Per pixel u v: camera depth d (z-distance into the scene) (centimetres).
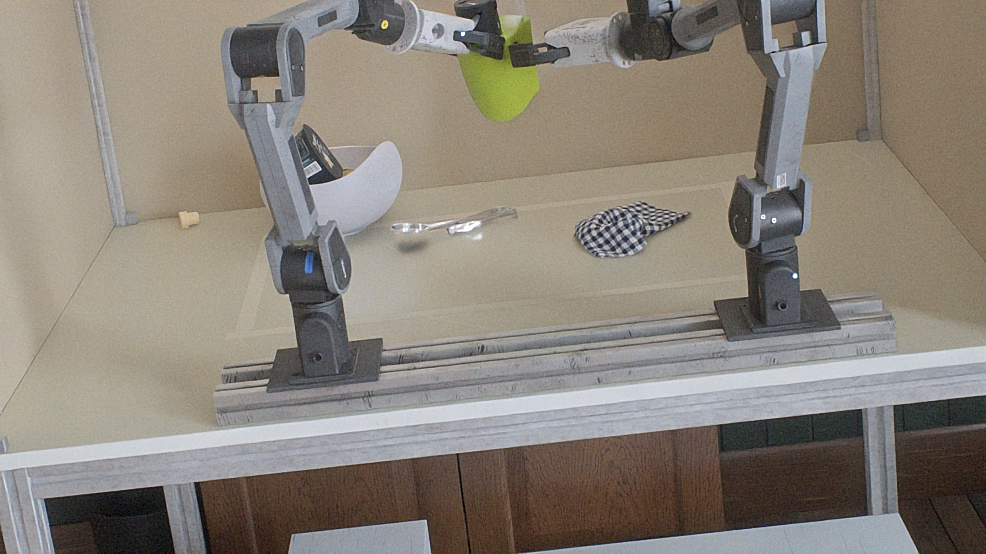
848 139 321.3
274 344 257.3
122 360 258.2
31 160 273.2
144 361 256.8
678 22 235.7
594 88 318.1
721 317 233.9
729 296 254.4
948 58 264.2
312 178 292.4
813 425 389.5
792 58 213.3
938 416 389.2
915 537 377.4
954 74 261.7
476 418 231.0
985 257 255.5
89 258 302.3
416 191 322.2
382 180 296.0
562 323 252.0
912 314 240.2
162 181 322.6
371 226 305.4
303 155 291.2
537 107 319.0
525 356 231.3
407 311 263.8
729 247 274.2
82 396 246.8
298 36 217.5
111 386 249.1
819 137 321.1
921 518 384.8
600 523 351.5
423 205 313.5
